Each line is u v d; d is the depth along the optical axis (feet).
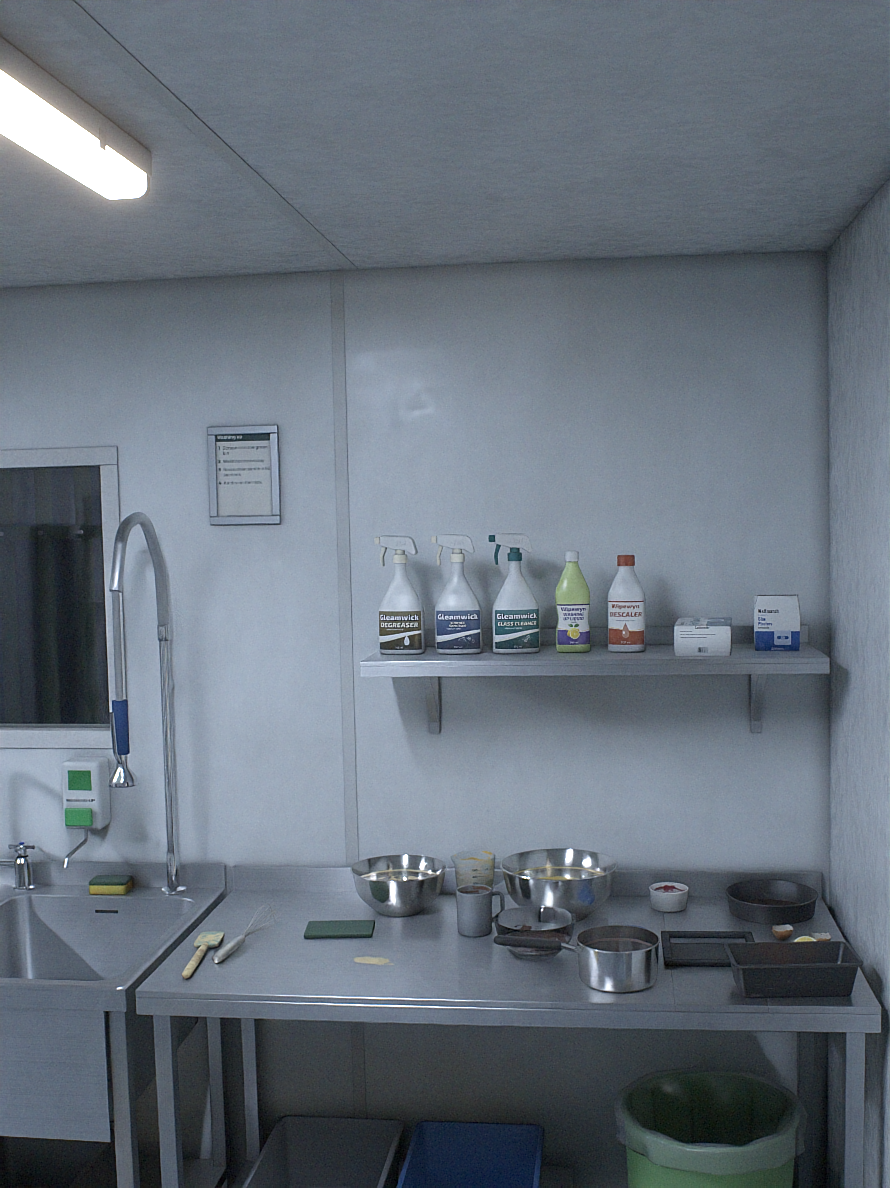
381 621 9.731
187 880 10.619
